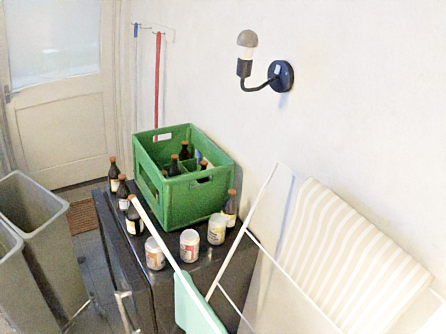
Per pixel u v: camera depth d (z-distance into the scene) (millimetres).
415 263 585
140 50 1951
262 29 932
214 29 1160
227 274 1188
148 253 977
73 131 2469
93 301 1610
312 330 1060
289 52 863
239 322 1539
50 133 2349
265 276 1260
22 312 1088
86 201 2541
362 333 707
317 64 789
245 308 1490
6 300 988
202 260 1091
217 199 1235
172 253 1101
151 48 1772
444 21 462
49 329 1298
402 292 583
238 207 1319
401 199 664
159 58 1578
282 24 854
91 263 2026
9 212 1394
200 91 1370
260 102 1035
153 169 1111
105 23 2125
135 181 1397
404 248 677
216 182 1181
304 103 867
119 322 1689
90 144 2628
